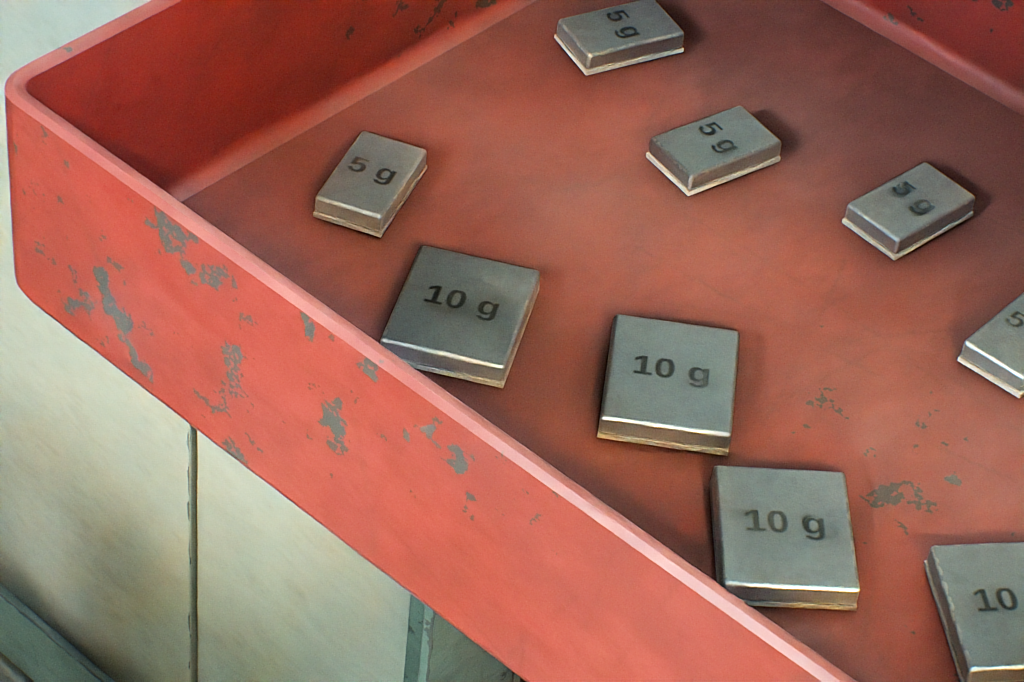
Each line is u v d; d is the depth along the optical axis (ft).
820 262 1.369
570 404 1.276
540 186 1.396
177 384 1.239
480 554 1.127
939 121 1.467
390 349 1.277
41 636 3.059
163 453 2.720
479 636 1.159
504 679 2.371
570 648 1.113
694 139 1.409
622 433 1.253
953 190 1.395
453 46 1.481
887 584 1.206
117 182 1.191
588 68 1.464
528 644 1.135
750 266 1.362
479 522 1.116
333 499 1.190
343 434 1.158
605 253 1.361
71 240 1.246
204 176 1.377
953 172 1.434
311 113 1.422
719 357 1.284
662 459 1.254
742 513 1.208
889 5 1.522
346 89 1.437
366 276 1.333
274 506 2.611
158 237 1.189
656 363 1.277
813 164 1.429
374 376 1.119
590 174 1.407
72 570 3.003
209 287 1.178
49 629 3.052
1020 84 1.481
